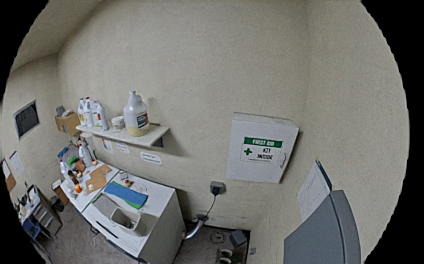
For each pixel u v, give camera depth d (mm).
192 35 657
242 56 654
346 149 276
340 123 324
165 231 923
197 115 890
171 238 1048
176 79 813
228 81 743
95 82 995
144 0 554
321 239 194
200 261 1120
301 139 696
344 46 203
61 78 1174
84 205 745
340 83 300
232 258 1090
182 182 1239
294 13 414
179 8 574
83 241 894
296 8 387
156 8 588
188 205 1419
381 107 94
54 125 1368
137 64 820
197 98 838
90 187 951
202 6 546
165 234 921
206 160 1039
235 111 814
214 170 1066
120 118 944
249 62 660
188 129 956
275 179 795
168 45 716
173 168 1179
